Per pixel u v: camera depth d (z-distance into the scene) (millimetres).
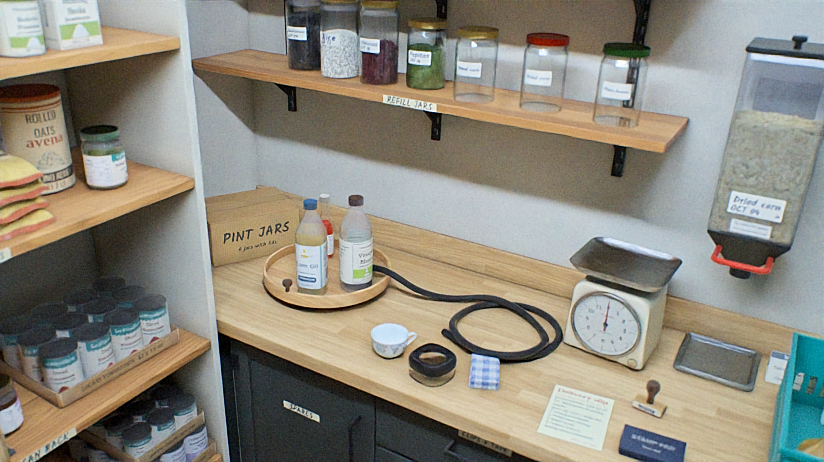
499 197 1893
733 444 1372
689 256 1686
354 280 1778
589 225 1789
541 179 1812
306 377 1666
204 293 1659
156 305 1632
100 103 1610
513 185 1859
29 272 1687
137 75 1513
